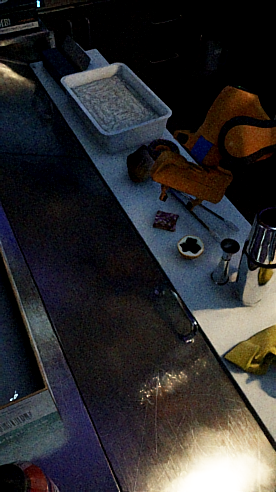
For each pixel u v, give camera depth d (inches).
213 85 126.44
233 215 44.42
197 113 117.44
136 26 96.47
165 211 44.66
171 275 39.58
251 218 93.20
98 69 55.79
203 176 39.69
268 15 115.17
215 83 127.14
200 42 126.61
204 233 42.83
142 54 102.58
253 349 33.25
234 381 33.59
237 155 32.88
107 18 90.97
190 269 40.04
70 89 52.65
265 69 126.08
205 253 41.25
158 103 51.41
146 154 45.83
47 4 84.35
